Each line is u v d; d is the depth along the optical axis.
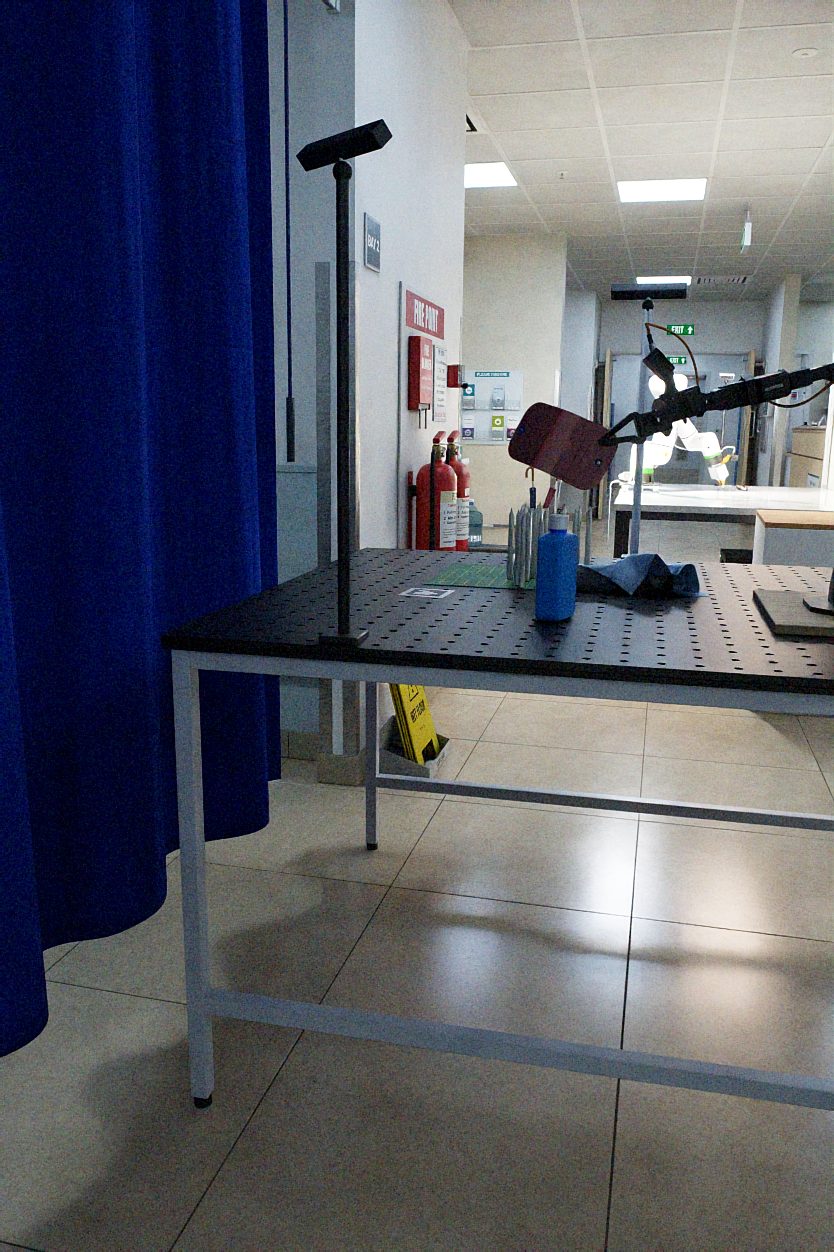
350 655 1.410
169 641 1.469
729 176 6.033
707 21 3.721
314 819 2.862
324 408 2.905
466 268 8.132
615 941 2.205
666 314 12.249
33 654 1.659
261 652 1.440
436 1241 1.383
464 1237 1.390
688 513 4.739
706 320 12.150
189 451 2.046
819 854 2.669
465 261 8.122
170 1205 1.439
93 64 1.537
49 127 1.524
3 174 1.494
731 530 11.088
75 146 1.545
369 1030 1.540
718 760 3.416
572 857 2.633
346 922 2.274
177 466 2.037
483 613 1.671
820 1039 1.855
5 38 1.463
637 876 2.526
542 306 8.046
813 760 3.427
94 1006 1.930
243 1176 1.498
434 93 3.556
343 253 1.328
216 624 1.551
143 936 2.197
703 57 4.089
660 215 7.194
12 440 1.572
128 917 1.839
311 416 3.119
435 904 2.365
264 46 2.260
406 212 3.292
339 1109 1.650
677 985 2.033
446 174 3.816
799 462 8.550
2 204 1.499
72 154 1.545
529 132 5.196
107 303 1.617
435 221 3.691
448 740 3.459
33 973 1.496
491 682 1.380
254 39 2.251
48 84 1.512
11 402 1.561
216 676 2.168
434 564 2.244
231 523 2.120
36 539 1.629
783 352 10.003
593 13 3.669
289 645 1.426
